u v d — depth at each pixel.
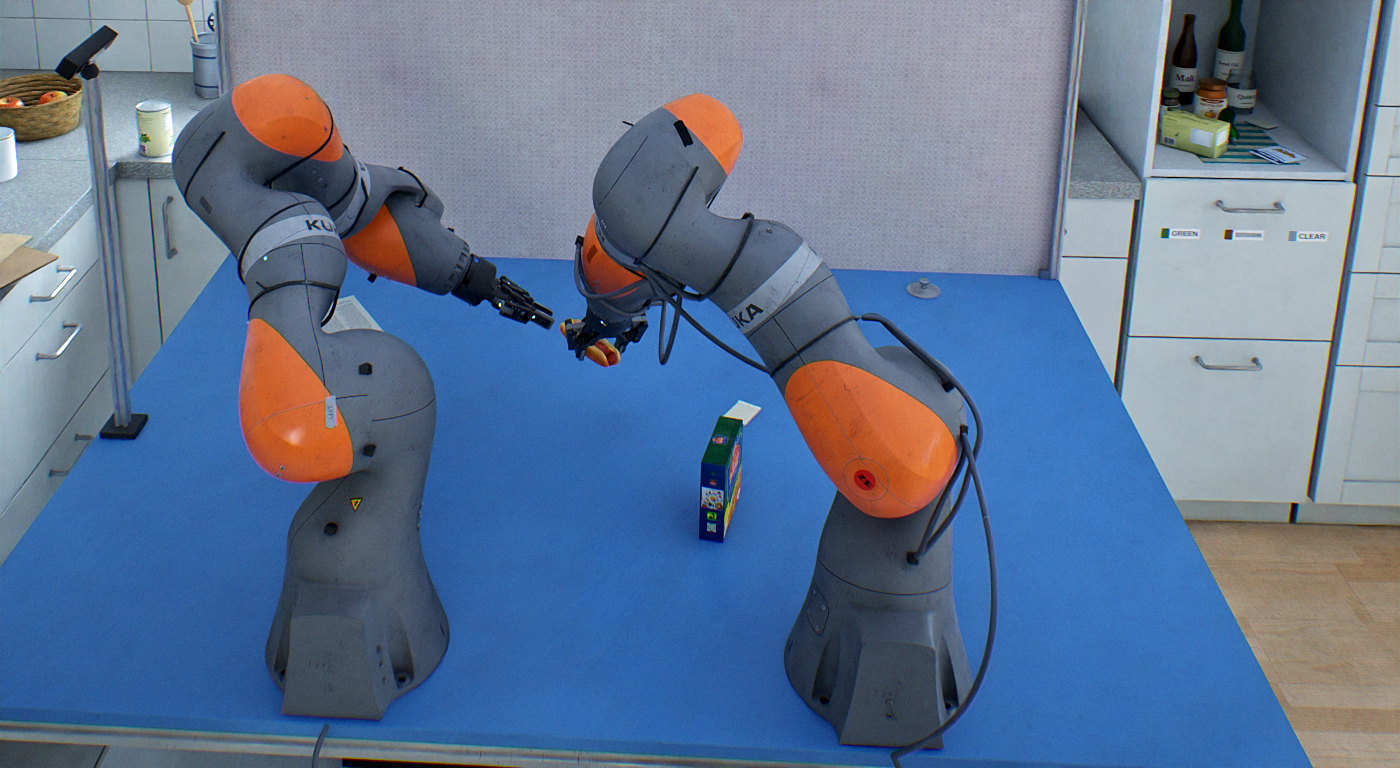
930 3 2.791
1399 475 3.285
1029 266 2.928
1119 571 2.035
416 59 2.885
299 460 1.684
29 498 2.760
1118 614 1.948
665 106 1.796
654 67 2.860
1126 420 2.413
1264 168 3.124
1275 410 3.242
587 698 1.790
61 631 1.898
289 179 2.057
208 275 3.217
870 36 2.816
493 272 2.324
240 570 2.020
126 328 3.249
